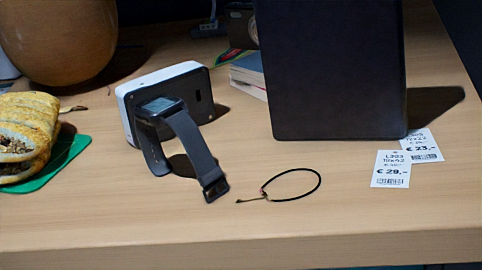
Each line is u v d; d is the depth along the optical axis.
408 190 0.595
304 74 0.672
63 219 0.644
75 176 0.721
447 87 0.772
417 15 1.017
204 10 1.208
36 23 0.861
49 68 0.900
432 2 1.066
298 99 0.687
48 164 0.751
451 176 0.604
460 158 0.629
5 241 0.625
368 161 0.651
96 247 0.597
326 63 0.659
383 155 0.656
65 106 0.910
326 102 0.679
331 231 0.559
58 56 0.888
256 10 0.655
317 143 0.701
